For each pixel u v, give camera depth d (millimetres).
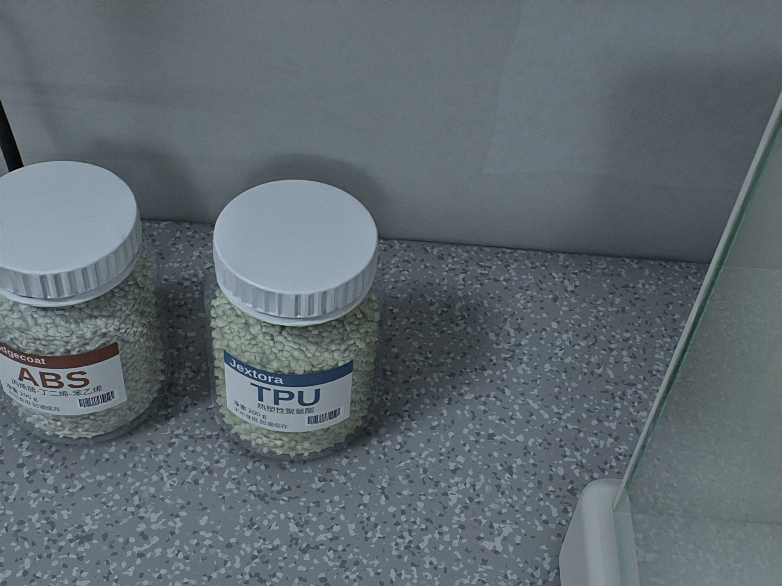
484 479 508
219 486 495
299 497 494
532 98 544
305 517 487
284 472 503
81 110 560
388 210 602
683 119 549
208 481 496
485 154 571
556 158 571
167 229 605
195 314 564
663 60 524
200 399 527
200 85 546
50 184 460
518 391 545
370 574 471
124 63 538
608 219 601
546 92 541
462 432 525
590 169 575
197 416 521
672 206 592
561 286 597
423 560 477
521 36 518
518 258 610
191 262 589
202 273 584
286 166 582
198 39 526
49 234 440
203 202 604
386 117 556
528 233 611
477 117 553
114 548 470
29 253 432
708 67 526
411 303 581
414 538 484
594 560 402
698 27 510
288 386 461
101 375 469
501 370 554
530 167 576
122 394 486
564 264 609
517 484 507
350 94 546
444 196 593
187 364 542
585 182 582
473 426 528
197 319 562
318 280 434
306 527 484
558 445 524
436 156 573
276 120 560
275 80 542
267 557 473
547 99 544
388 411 531
